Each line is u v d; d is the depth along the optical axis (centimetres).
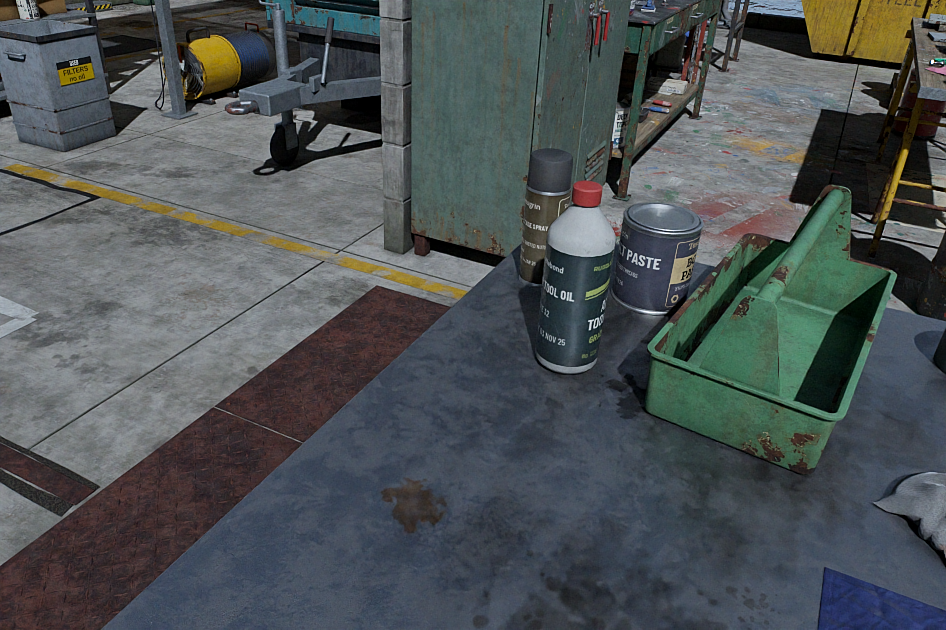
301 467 76.6
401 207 302.1
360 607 62.4
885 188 348.9
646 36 338.8
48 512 182.1
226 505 186.2
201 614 61.1
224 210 344.5
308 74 399.0
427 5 260.3
